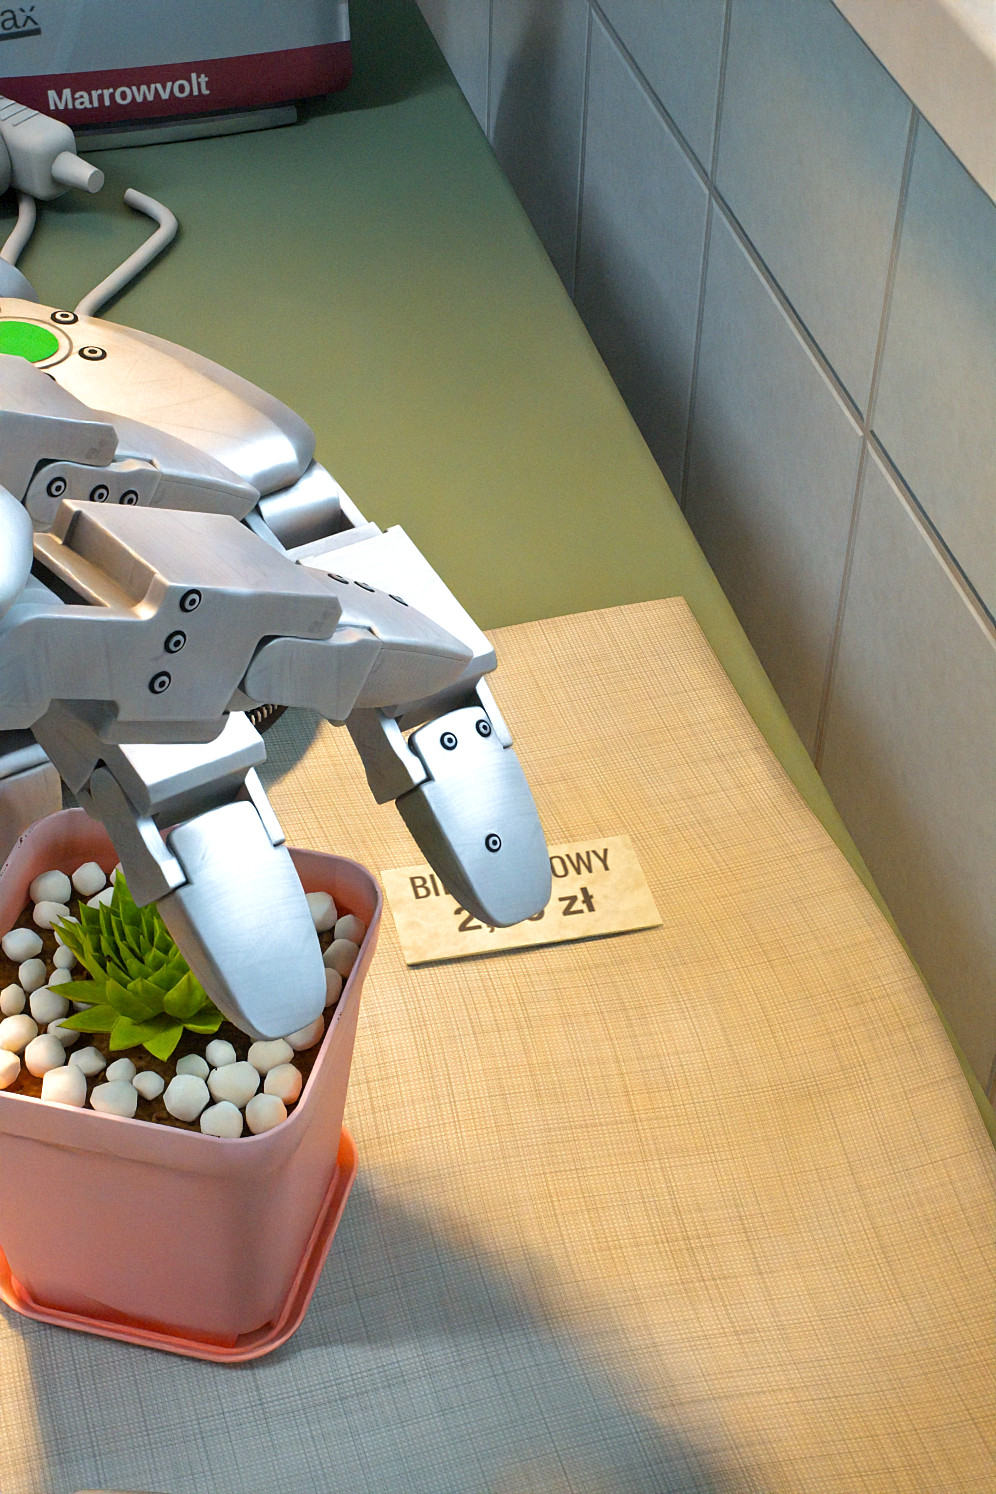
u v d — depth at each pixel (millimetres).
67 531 350
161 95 914
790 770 673
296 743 672
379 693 384
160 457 410
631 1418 517
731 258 858
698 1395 522
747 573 893
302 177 909
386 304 845
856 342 756
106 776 439
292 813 652
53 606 327
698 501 938
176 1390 520
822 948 619
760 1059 592
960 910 742
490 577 733
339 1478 505
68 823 530
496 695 689
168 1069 487
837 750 827
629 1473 507
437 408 799
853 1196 561
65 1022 480
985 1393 523
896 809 782
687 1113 579
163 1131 465
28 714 336
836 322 770
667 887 634
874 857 808
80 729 441
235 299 845
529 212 1124
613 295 1010
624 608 720
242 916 439
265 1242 498
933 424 707
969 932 738
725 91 839
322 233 879
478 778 475
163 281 853
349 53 929
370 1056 591
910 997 608
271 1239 499
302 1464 507
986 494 678
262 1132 470
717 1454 511
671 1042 596
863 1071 589
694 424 929
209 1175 473
